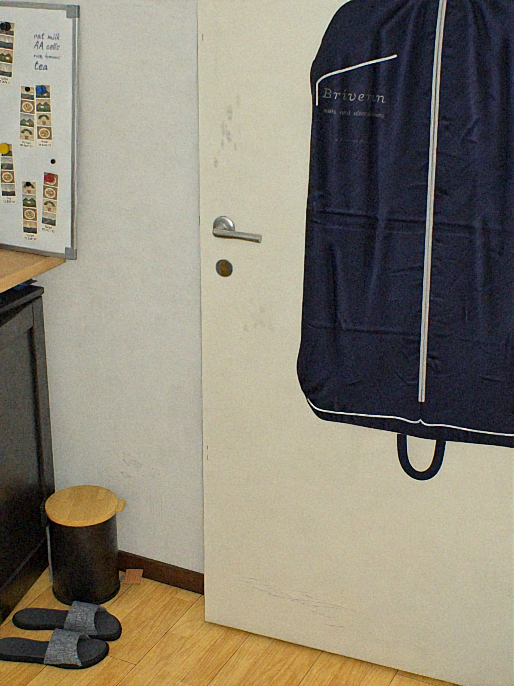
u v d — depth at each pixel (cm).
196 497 305.0
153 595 313.4
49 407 313.4
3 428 290.5
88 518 299.0
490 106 219.8
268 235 256.6
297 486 276.3
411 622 277.1
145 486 311.6
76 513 301.3
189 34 261.4
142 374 299.4
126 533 320.3
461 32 218.2
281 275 258.8
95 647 288.5
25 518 308.6
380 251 237.4
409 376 247.0
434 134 225.3
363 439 265.1
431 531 266.5
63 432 318.3
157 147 274.9
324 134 234.2
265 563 287.6
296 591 286.9
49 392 315.7
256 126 248.9
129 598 312.0
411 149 228.4
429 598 272.9
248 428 275.9
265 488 280.0
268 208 254.4
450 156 226.0
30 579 313.0
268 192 253.1
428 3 219.6
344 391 252.5
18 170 288.9
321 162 236.6
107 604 309.4
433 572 270.1
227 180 255.8
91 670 283.8
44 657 285.0
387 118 227.9
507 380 238.3
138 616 304.5
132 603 309.9
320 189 238.9
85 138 283.1
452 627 273.2
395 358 246.1
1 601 297.0
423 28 220.7
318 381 253.4
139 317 293.8
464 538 263.9
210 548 292.6
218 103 250.4
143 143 276.3
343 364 249.8
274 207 253.8
